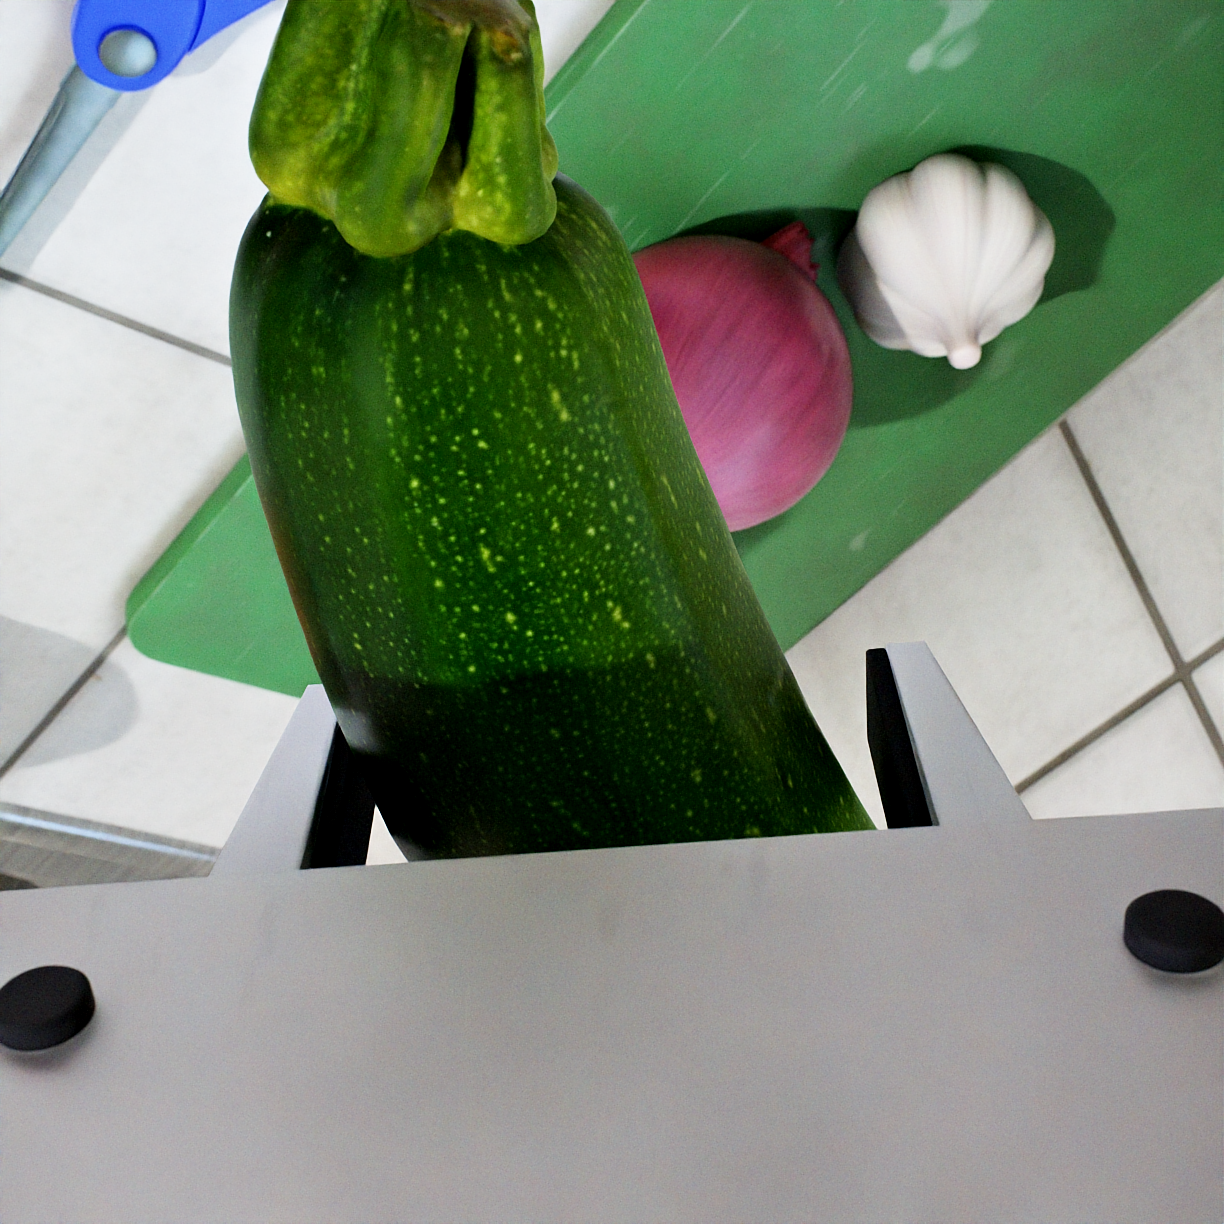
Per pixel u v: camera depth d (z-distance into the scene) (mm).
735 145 485
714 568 160
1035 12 473
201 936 123
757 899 122
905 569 649
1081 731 576
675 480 156
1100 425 602
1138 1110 105
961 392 577
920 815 161
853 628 660
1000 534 621
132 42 423
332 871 128
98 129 455
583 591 149
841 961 117
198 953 122
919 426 586
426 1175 104
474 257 140
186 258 490
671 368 457
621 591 151
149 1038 115
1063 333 567
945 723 170
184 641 591
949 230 485
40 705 618
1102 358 579
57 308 494
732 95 473
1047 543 606
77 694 618
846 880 123
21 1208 104
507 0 140
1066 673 586
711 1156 104
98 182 467
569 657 151
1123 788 560
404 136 133
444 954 120
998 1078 107
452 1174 104
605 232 149
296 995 118
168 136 461
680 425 160
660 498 152
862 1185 101
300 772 171
